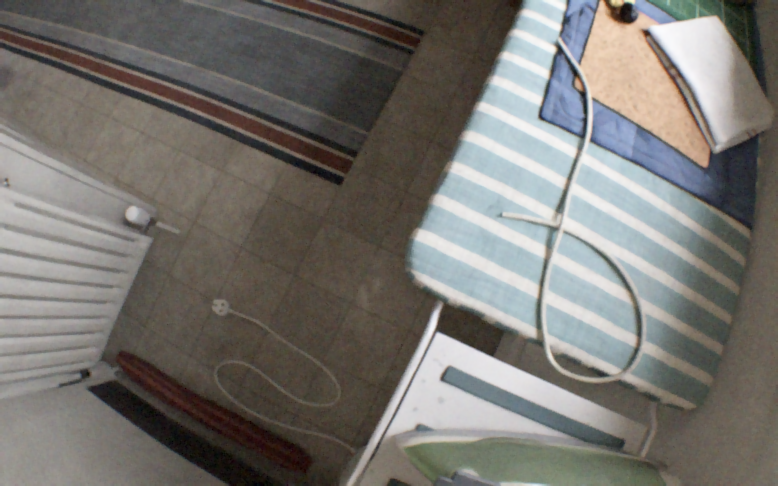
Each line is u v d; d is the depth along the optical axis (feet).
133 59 4.457
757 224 1.293
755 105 1.201
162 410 3.811
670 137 1.186
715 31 1.240
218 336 3.988
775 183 1.232
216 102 4.344
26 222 2.006
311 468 3.801
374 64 4.409
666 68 1.228
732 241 1.158
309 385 3.926
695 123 1.197
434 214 1.164
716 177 1.181
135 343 3.967
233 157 4.260
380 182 4.218
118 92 4.397
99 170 4.249
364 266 4.095
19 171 2.167
